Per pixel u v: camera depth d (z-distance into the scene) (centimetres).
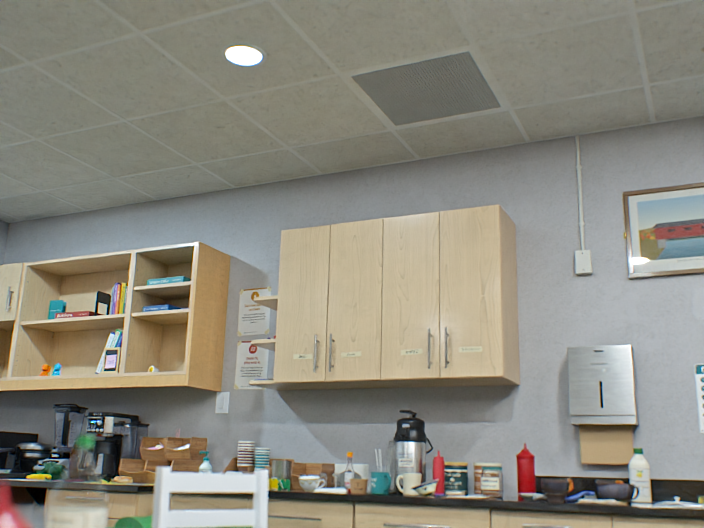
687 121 369.0
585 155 386.7
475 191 407.8
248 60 327.3
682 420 338.3
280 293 405.2
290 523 342.3
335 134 398.5
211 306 444.6
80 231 527.5
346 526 330.7
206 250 444.8
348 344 380.7
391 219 387.4
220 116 381.6
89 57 329.9
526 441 364.9
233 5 289.7
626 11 286.5
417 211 419.7
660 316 352.8
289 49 319.0
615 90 344.9
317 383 390.8
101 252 514.2
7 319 488.9
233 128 394.6
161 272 478.3
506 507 299.2
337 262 394.9
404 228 383.0
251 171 450.9
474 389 381.9
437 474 352.5
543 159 395.8
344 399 411.1
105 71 341.2
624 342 356.8
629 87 342.0
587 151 386.7
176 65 334.5
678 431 338.0
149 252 458.0
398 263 379.7
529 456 336.3
